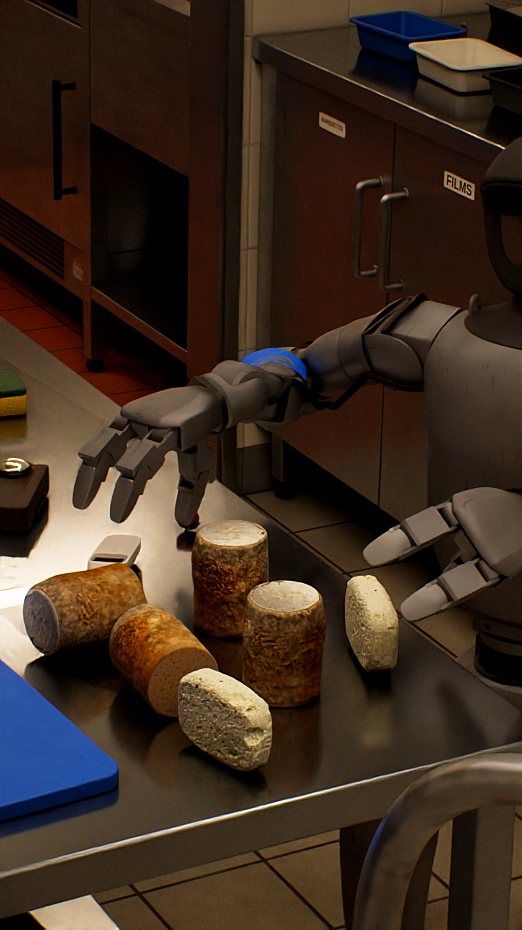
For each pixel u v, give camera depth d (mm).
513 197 2342
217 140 4617
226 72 4562
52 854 1966
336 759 2113
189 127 4709
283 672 2181
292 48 4485
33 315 5861
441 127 4051
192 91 4673
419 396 4287
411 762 2112
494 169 2338
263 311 4748
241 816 2031
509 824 2203
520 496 2229
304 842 3721
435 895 3598
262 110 4619
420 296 2516
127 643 2183
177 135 4947
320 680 2214
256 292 4762
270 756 2115
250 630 2182
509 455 2409
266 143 4627
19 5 5565
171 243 5570
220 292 4719
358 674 2257
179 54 4880
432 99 4172
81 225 5470
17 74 5641
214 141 4628
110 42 5147
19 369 2957
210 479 2460
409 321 2485
